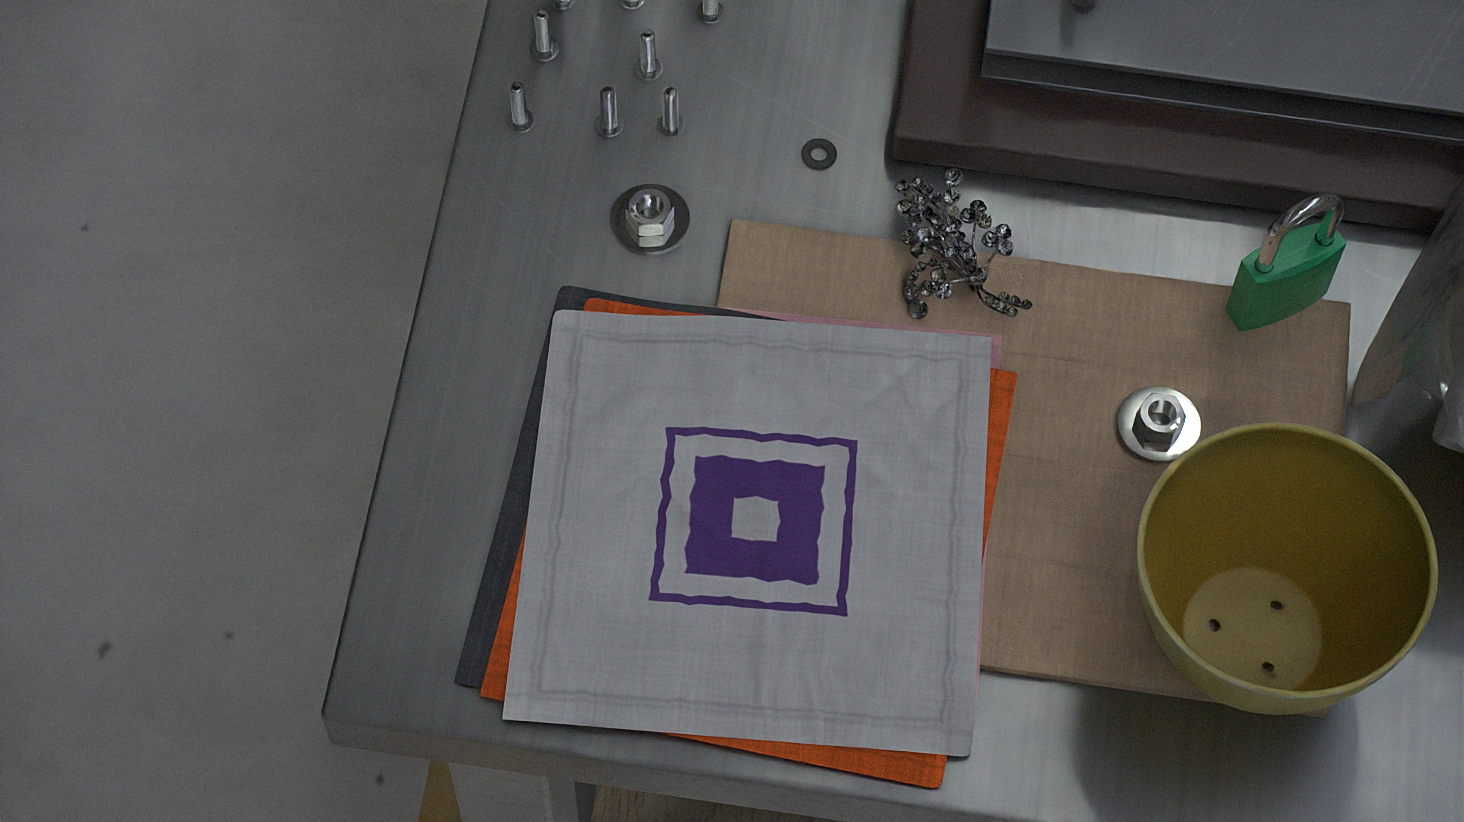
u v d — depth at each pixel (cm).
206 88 217.2
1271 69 106.0
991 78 108.0
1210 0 107.4
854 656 98.4
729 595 99.3
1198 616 99.2
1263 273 101.8
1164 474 94.3
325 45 219.1
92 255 210.2
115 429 203.5
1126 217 107.7
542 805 112.2
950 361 103.7
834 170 108.5
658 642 98.7
